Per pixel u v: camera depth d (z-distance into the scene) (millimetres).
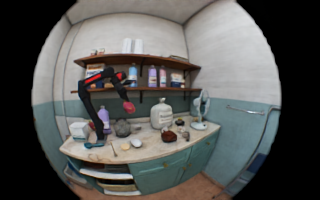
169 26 919
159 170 395
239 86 423
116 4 394
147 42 838
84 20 376
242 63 341
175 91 1026
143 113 900
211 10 339
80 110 621
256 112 218
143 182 363
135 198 335
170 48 954
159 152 396
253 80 262
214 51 622
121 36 713
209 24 517
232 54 420
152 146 457
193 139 499
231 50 414
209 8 338
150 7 602
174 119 976
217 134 625
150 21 806
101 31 593
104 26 588
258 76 197
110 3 325
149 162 361
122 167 435
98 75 407
